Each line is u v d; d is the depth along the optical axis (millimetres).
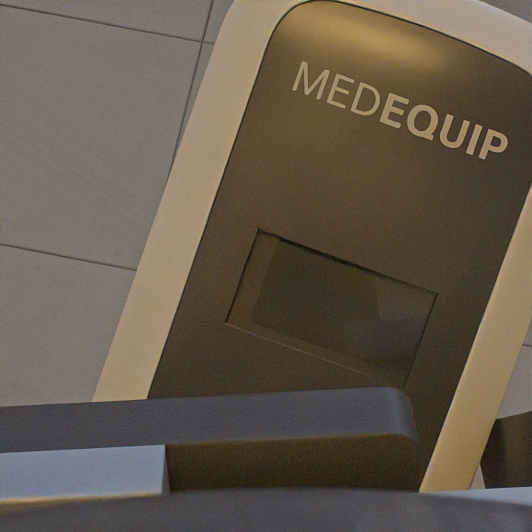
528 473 186
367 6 202
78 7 1501
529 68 202
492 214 203
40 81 1454
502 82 202
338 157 203
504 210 203
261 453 124
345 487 127
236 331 204
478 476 1281
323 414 126
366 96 202
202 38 1494
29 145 1417
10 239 1365
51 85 1452
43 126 1428
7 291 1339
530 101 202
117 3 1506
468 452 208
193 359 205
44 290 1342
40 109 1438
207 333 204
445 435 205
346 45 202
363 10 202
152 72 1468
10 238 1366
